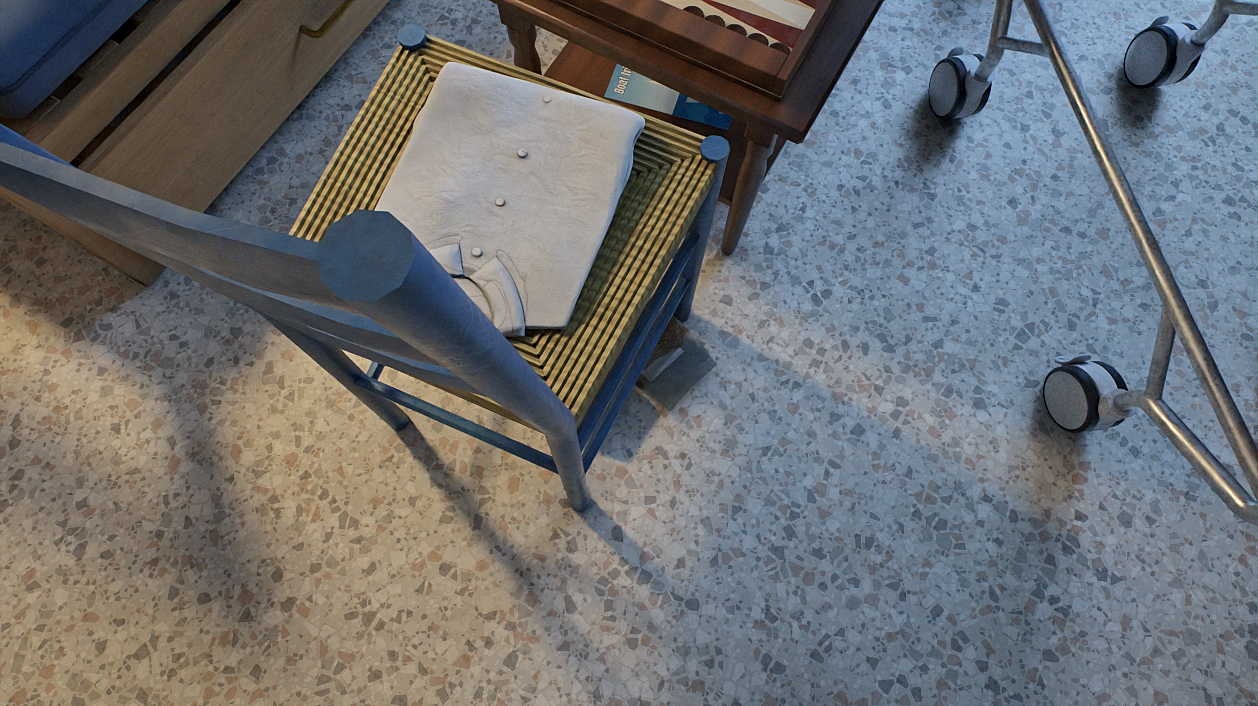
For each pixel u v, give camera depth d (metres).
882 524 1.055
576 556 1.036
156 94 1.003
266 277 0.266
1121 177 0.934
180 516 1.050
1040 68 1.339
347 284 0.215
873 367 1.138
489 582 1.022
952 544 1.047
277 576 1.023
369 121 0.746
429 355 0.291
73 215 0.278
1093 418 1.023
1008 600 1.021
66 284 1.173
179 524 1.046
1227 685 0.988
